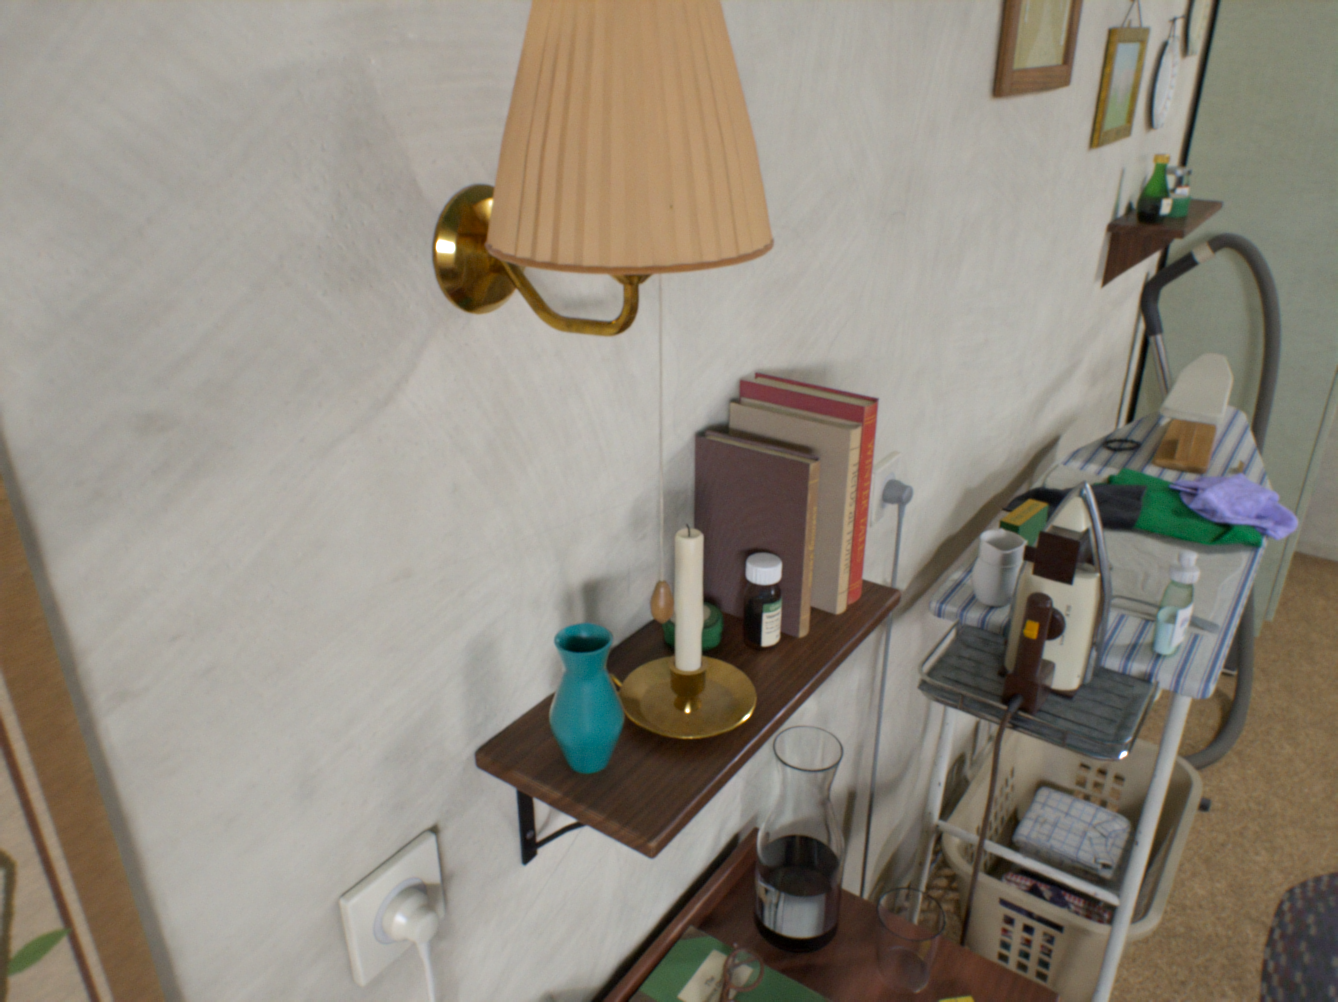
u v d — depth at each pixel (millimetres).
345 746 683
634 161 511
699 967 1088
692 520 994
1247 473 1786
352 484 633
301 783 659
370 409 630
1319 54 2346
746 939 1153
